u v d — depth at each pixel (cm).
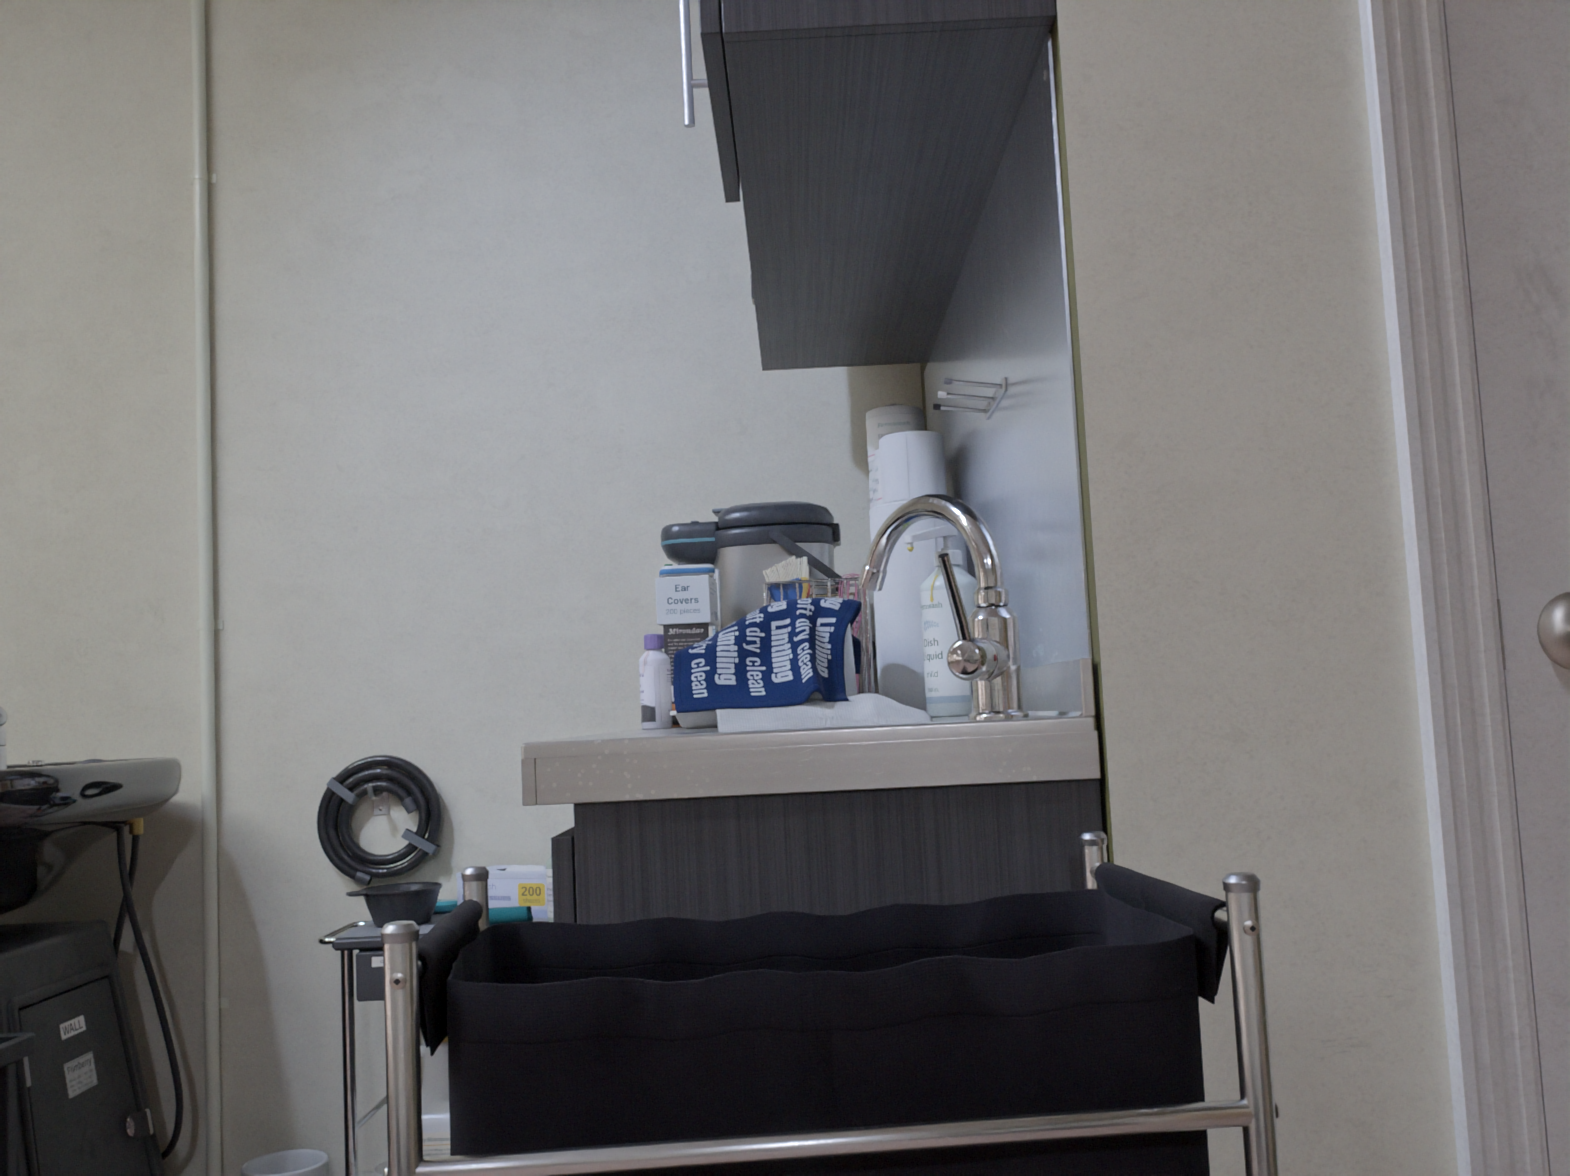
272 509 258.6
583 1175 80.8
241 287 262.1
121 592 257.6
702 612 210.4
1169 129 120.3
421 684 255.6
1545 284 119.1
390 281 261.9
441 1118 229.3
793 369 242.5
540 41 265.4
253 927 252.3
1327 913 114.7
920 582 182.4
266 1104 249.7
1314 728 115.9
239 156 264.2
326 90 265.1
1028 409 143.2
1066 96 120.6
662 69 264.7
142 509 258.9
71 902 253.1
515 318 261.0
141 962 252.1
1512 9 121.1
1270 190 119.7
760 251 179.6
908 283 196.2
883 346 229.9
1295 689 116.2
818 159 150.4
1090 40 121.0
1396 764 115.6
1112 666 116.5
